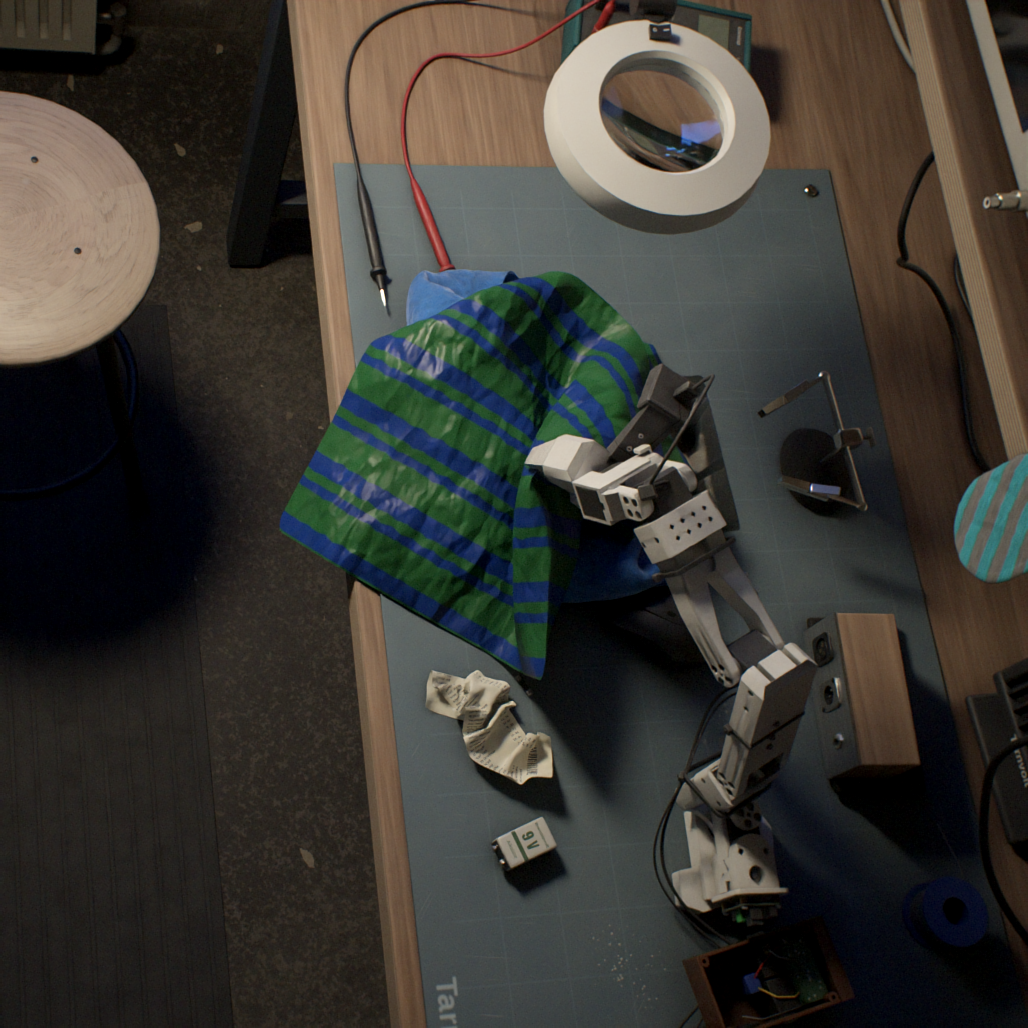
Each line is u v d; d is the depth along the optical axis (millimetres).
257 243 2392
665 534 1126
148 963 2077
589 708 1352
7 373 2320
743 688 1127
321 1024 2097
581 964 1276
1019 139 1098
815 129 1617
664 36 1280
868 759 1319
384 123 1519
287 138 2147
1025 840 1378
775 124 1609
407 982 1246
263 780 2192
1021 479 1047
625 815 1326
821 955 1275
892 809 1375
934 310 1569
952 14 1161
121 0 2513
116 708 2182
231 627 2258
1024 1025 1332
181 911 2107
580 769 1332
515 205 1513
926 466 1505
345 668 2271
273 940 2122
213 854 2140
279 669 2251
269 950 2116
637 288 1508
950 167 1126
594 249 1514
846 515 1467
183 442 2342
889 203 1603
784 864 1339
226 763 2190
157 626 2233
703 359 1496
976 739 1408
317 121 1504
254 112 2126
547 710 1344
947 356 1553
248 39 2607
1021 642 1460
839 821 1362
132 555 2261
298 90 1543
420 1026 1237
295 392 2406
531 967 1267
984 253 1094
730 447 1468
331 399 1431
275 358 2419
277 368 2414
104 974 2062
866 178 1608
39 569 2228
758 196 1572
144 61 2553
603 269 1508
